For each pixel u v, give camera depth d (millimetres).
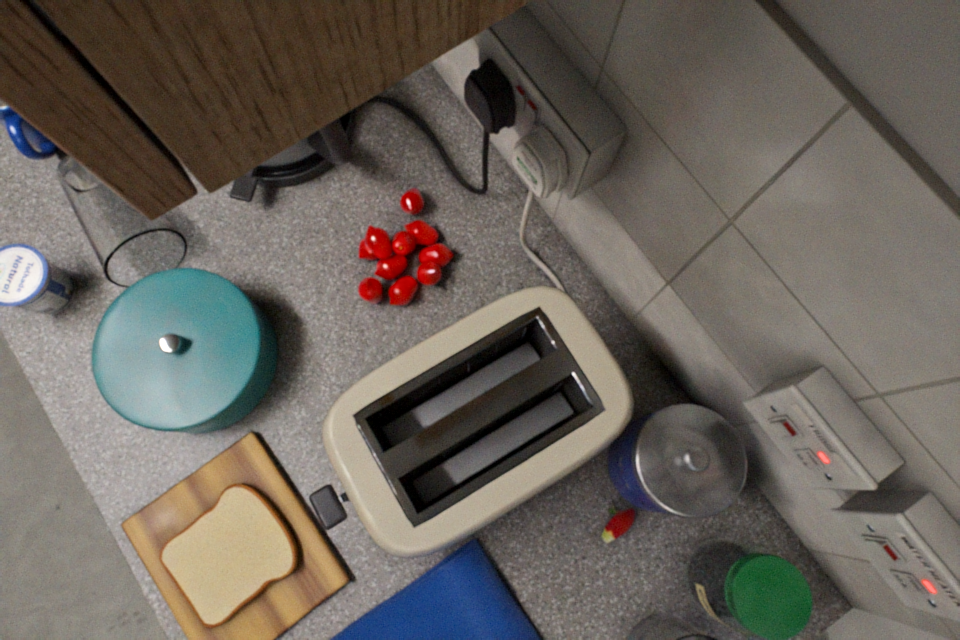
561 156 539
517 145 557
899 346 398
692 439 603
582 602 690
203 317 685
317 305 766
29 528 1573
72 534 1570
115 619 1526
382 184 803
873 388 443
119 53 151
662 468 597
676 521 710
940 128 305
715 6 366
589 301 768
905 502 464
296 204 796
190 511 697
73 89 153
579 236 744
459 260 780
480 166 809
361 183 803
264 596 677
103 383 670
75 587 1542
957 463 416
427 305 766
